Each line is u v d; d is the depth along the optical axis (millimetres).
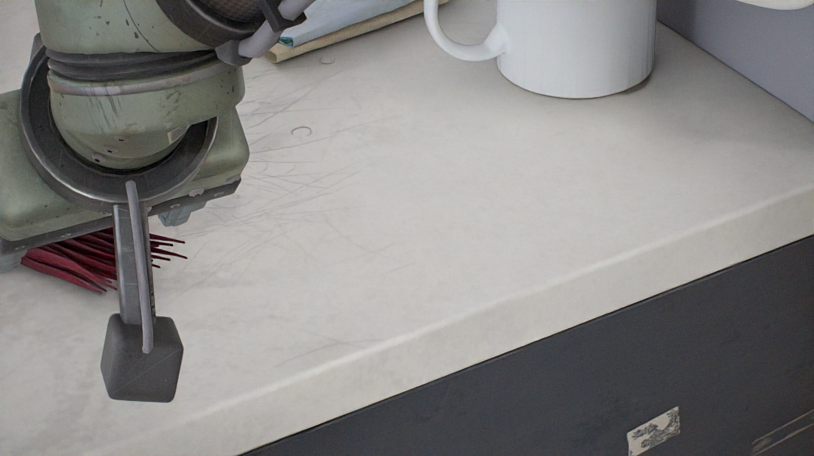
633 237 933
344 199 967
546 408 943
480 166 988
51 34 643
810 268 994
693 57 1071
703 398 998
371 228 945
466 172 984
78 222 764
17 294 909
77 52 638
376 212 957
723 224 946
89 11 630
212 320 889
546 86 1038
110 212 742
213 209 962
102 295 907
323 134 1017
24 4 1142
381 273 915
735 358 996
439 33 1029
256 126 1025
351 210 959
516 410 933
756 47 1033
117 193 723
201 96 645
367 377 875
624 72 1037
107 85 638
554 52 1026
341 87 1055
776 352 1011
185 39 620
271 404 854
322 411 871
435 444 916
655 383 974
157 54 636
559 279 909
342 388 870
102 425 831
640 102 1034
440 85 1054
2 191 739
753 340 997
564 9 1011
